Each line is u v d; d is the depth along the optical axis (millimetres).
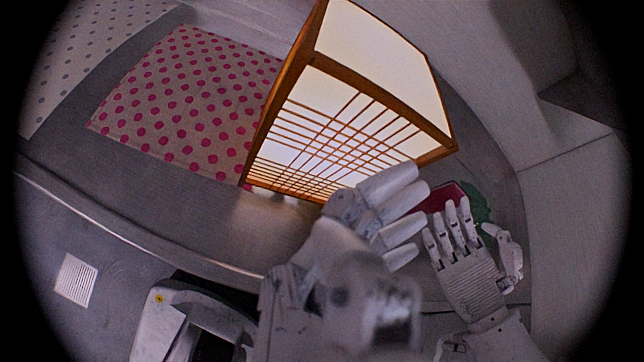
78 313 455
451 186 323
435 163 605
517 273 149
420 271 426
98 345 452
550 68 334
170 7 328
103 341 475
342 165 208
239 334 629
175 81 294
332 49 111
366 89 115
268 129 161
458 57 456
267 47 428
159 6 312
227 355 405
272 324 55
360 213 93
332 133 172
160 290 501
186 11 349
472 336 149
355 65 116
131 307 624
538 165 667
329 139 172
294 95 136
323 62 101
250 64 386
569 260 414
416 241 448
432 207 388
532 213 638
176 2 342
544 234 552
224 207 282
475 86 513
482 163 784
